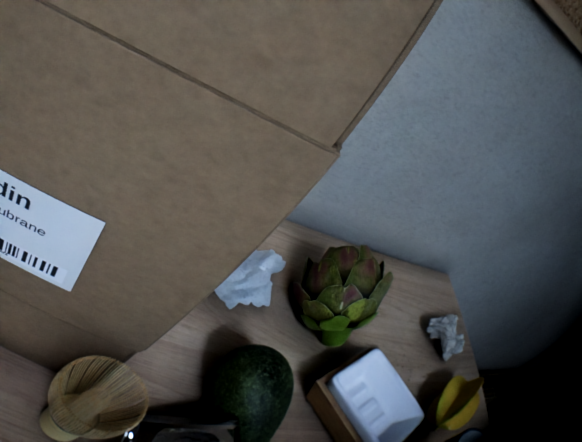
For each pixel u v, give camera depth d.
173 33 0.142
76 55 0.150
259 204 0.163
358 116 0.149
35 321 0.230
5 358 0.253
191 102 0.150
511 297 0.636
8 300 0.225
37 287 0.211
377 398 0.309
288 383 0.263
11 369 0.247
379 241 0.573
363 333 0.419
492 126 0.476
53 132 0.164
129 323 0.210
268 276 0.394
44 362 0.257
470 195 0.525
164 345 0.327
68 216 0.181
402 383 0.306
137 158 0.162
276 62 0.140
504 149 0.488
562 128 0.464
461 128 0.483
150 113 0.154
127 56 0.147
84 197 0.175
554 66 0.429
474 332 0.695
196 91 0.148
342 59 0.136
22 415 0.216
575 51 0.415
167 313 0.201
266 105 0.146
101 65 0.150
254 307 0.406
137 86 0.151
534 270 0.597
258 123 0.149
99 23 0.144
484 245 0.568
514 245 0.566
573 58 0.420
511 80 0.447
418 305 0.496
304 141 0.149
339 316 0.359
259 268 0.391
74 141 0.164
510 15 0.415
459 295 0.629
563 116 0.456
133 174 0.166
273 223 0.166
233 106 0.148
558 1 0.385
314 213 0.558
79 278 0.200
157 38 0.143
